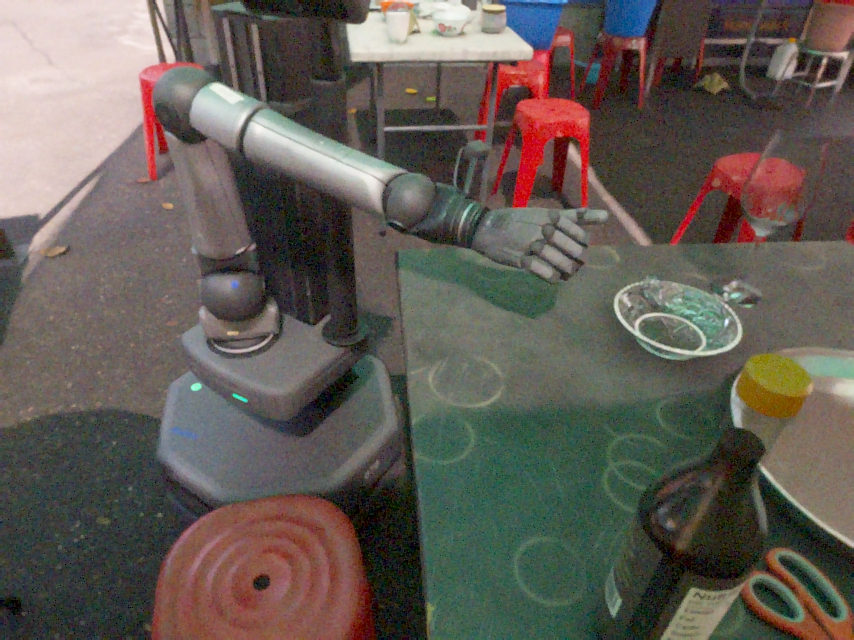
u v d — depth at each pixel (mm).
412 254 902
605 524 536
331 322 1118
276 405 1032
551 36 3087
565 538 524
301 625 743
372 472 1243
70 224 2434
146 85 2582
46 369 1744
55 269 2167
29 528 1331
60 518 1353
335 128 881
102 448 1517
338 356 1114
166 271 2175
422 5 2296
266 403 1036
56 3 6056
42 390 1675
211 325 1092
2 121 3350
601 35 3690
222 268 1025
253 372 1052
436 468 582
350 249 1019
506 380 684
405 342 736
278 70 891
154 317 1955
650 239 2459
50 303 2001
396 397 1689
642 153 3215
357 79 4186
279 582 788
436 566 500
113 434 1554
